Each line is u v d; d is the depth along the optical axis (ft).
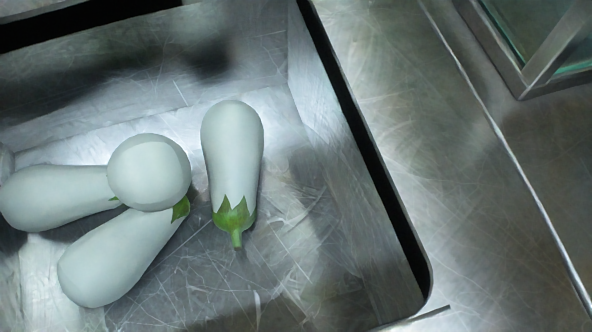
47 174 1.396
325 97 1.294
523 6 1.085
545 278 0.842
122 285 1.305
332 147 1.380
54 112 1.548
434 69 1.063
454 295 0.825
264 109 1.795
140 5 1.253
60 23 1.204
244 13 1.420
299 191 1.637
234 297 1.460
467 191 0.921
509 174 0.942
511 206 0.909
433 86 1.040
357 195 1.245
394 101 1.018
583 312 0.812
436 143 0.971
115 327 1.405
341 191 1.427
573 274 0.850
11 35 1.174
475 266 0.850
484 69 1.068
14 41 1.197
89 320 1.411
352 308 1.455
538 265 0.854
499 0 1.090
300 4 1.282
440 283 0.834
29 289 1.445
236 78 1.721
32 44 1.232
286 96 1.827
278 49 1.642
